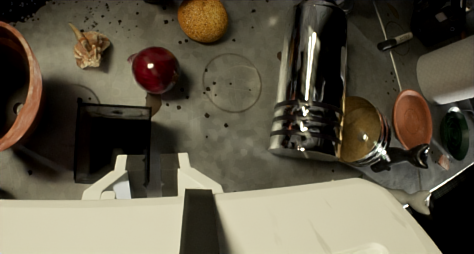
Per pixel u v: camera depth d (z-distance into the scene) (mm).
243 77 402
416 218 1708
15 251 62
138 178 126
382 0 547
